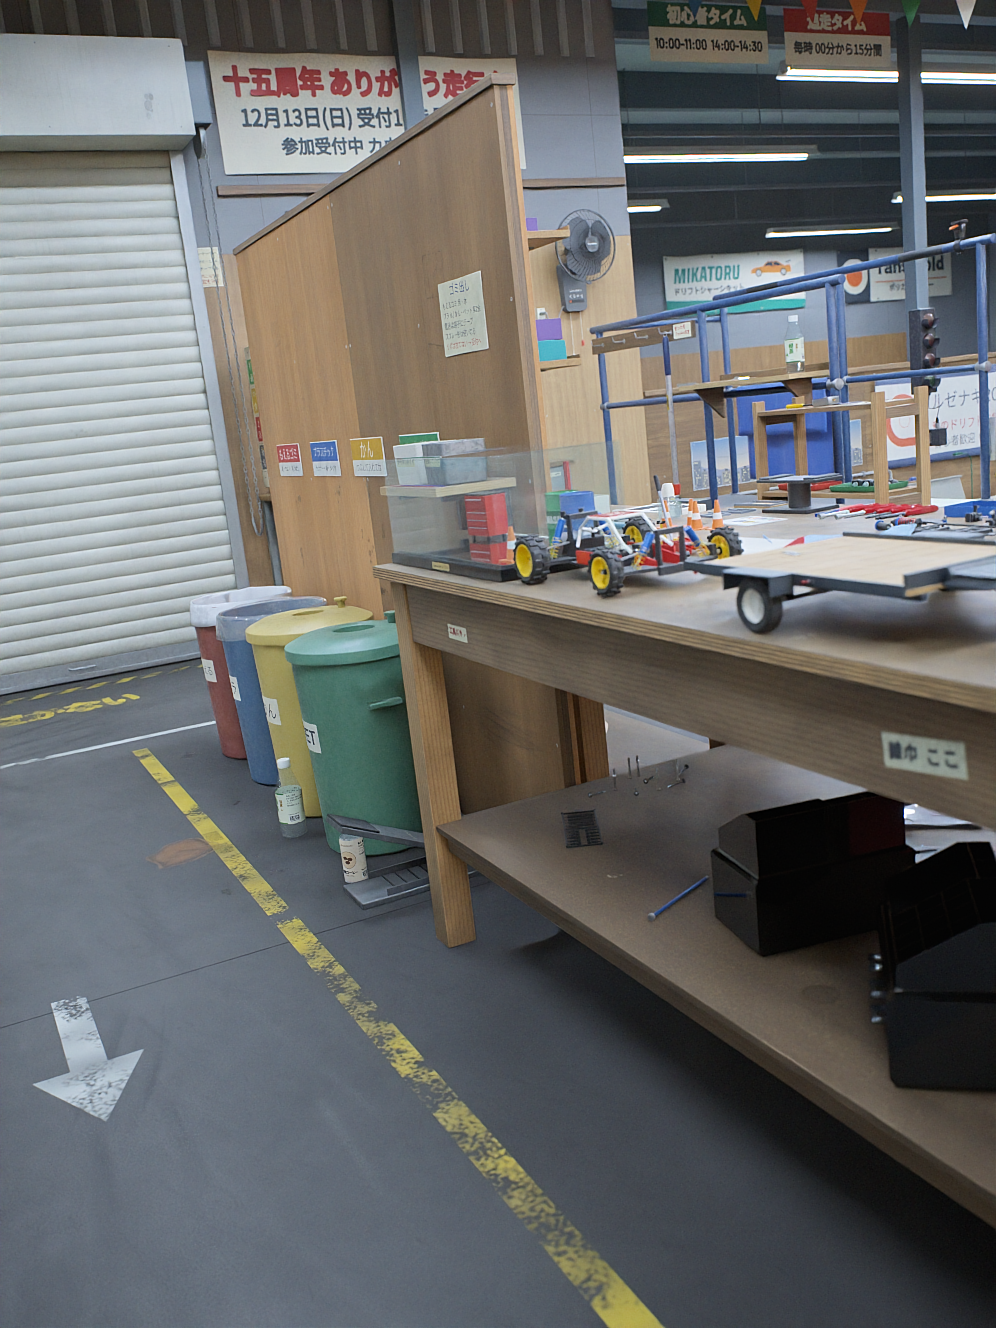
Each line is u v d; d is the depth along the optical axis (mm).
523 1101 1746
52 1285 1469
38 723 4603
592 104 6118
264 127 5390
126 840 3110
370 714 2698
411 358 2761
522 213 2248
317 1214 1546
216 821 3182
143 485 5352
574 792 2318
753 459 5745
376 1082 1839
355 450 3207
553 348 2420
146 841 3084
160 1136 1760
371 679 2680
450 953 2250
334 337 3196
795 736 1215
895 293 19941
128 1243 1531
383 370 2929
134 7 5098
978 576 1045
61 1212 1609
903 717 1071
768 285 5367
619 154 6229
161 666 5503
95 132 4783
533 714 2543
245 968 2284
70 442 5189
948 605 1271
